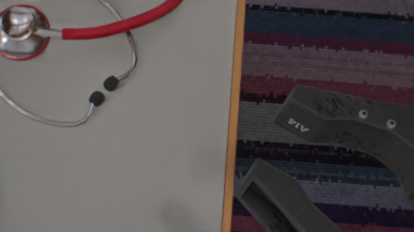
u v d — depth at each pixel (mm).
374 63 1634
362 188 1581
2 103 838
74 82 843
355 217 1569
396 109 510
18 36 831
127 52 850
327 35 1646
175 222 814
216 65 848
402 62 1635
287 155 1594
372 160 1593
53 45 851
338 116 500
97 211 815
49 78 844
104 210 816
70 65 847
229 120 836
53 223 813
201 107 839
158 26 857
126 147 829
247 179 481
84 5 861
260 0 1661
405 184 518
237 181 1582
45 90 841
